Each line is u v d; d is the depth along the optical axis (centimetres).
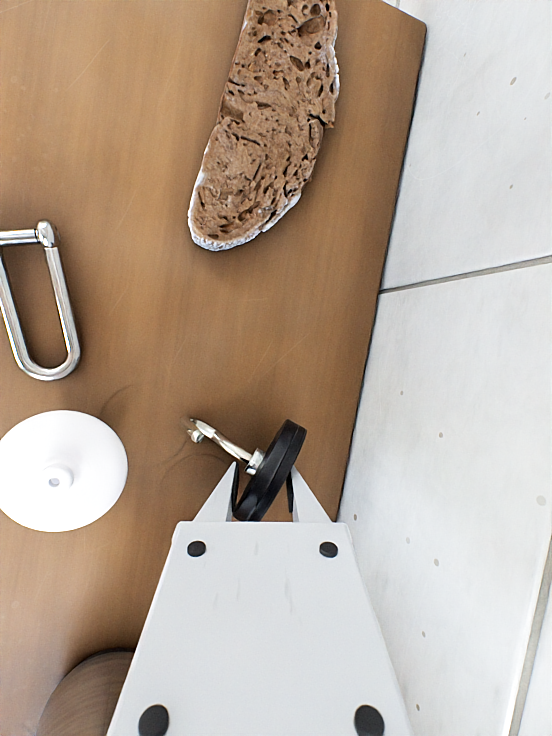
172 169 22.4
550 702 13.2
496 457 16.6
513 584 15.0
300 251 25.1
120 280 22.1
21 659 22.5
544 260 16.1
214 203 21.9
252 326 24.6
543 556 14.2
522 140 17.8
